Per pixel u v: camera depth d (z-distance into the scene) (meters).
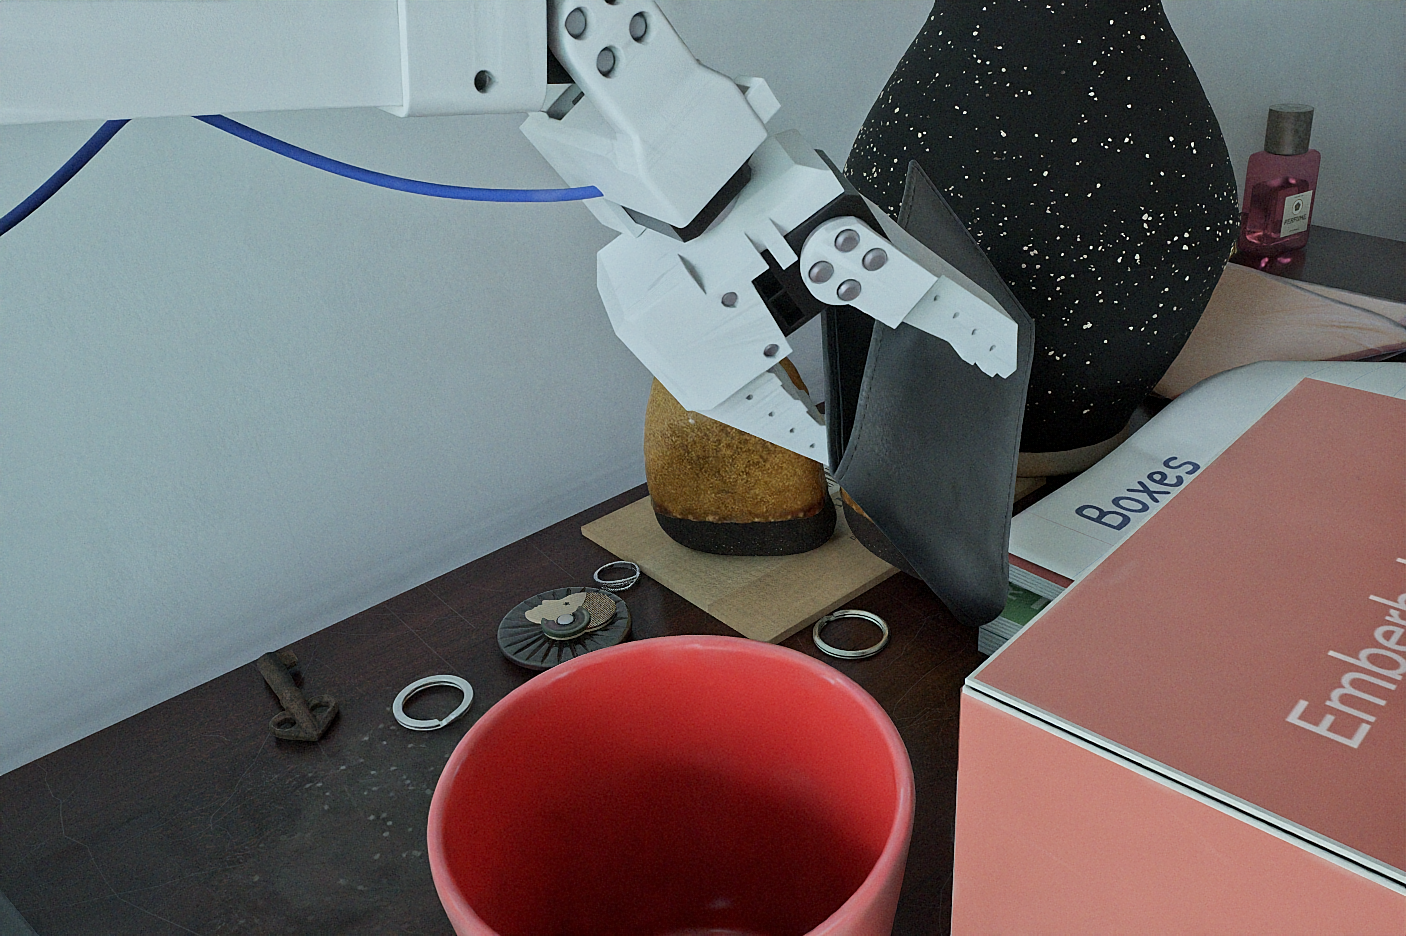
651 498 0.506
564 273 0.537
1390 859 0.150
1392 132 1.090
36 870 0.375
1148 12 0.471
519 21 0.221
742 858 0.318
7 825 0.395
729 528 0.493
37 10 0.180
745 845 0.316
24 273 0.393
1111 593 0.208
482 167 0.493
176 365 0.437
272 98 0.206
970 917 0.213
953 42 0.482
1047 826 0.190
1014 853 0.198
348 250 0.466
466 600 0.499
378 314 0.484
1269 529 0.222
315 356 0.472
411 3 0.210
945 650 0.442
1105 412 0.522
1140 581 0.211
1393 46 1.033
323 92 0.211
